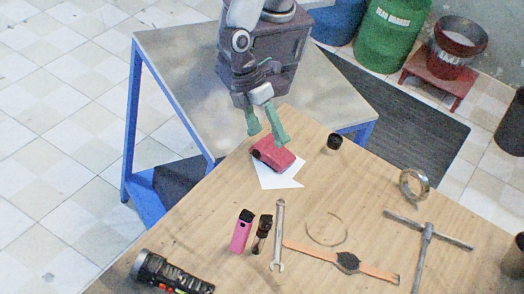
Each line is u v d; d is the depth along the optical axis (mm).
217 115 1640
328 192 1344
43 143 2463
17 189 2283
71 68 2804
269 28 1590
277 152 1350
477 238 1341
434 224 1344
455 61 3051
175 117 2723
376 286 1197
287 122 1476
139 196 2186
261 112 1685
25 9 3033
